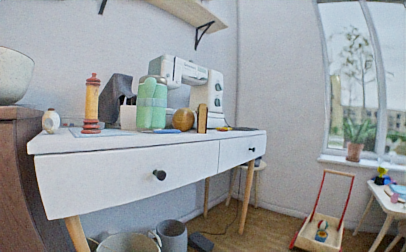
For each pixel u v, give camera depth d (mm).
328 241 635
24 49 304
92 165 233
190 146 419
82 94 539
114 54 620
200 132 496
